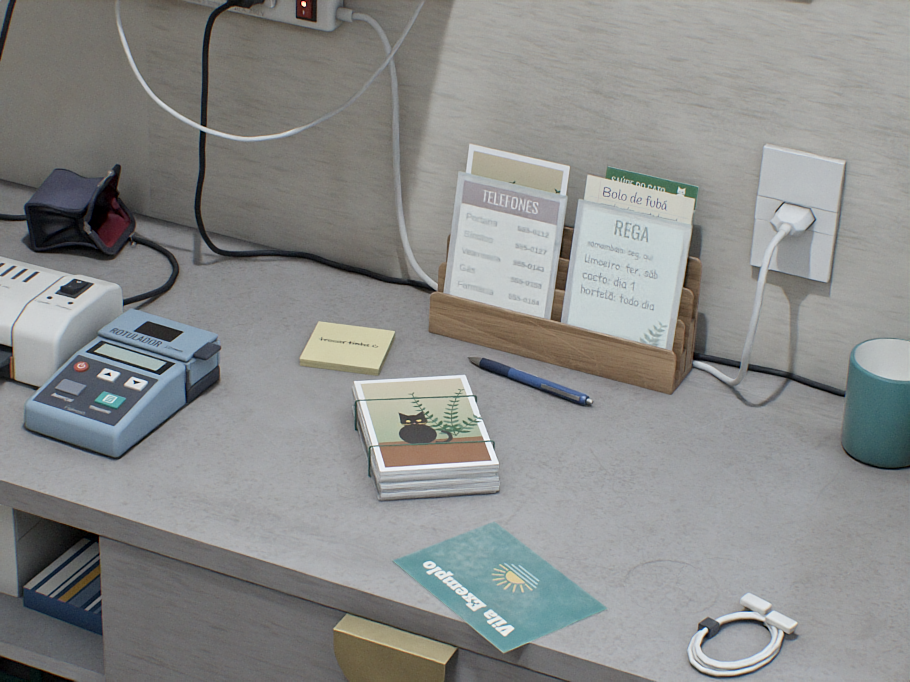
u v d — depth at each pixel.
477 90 2.125
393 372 2.090
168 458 1.942
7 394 2.025
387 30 2.138
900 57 1.934
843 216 2.021
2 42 2.158
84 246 2.289
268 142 2.253
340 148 2.219
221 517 1.866
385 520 1.872
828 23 1.948
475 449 1.920
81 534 2.167
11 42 2.336
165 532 1.846
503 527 1.871
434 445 1.923
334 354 2.099
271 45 2.201
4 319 2.022
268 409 2.022
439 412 1.971
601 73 2.062
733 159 2.043
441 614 1.760
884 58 1.940
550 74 2.085
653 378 2.076
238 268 2.261
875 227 2.013
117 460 1.936
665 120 2.055
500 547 1.843
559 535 1.864
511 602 1.776
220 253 2.258
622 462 1.969
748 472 1.964
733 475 1.958
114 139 2.334
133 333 2.032
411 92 2.157
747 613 1.765
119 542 1.877
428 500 1.902
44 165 2.389
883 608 1.793
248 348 2.118
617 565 1.830
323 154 2.231
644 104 2.057
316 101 2.207
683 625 1.761
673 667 1.713
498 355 2.127
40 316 2.016
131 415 1.938
